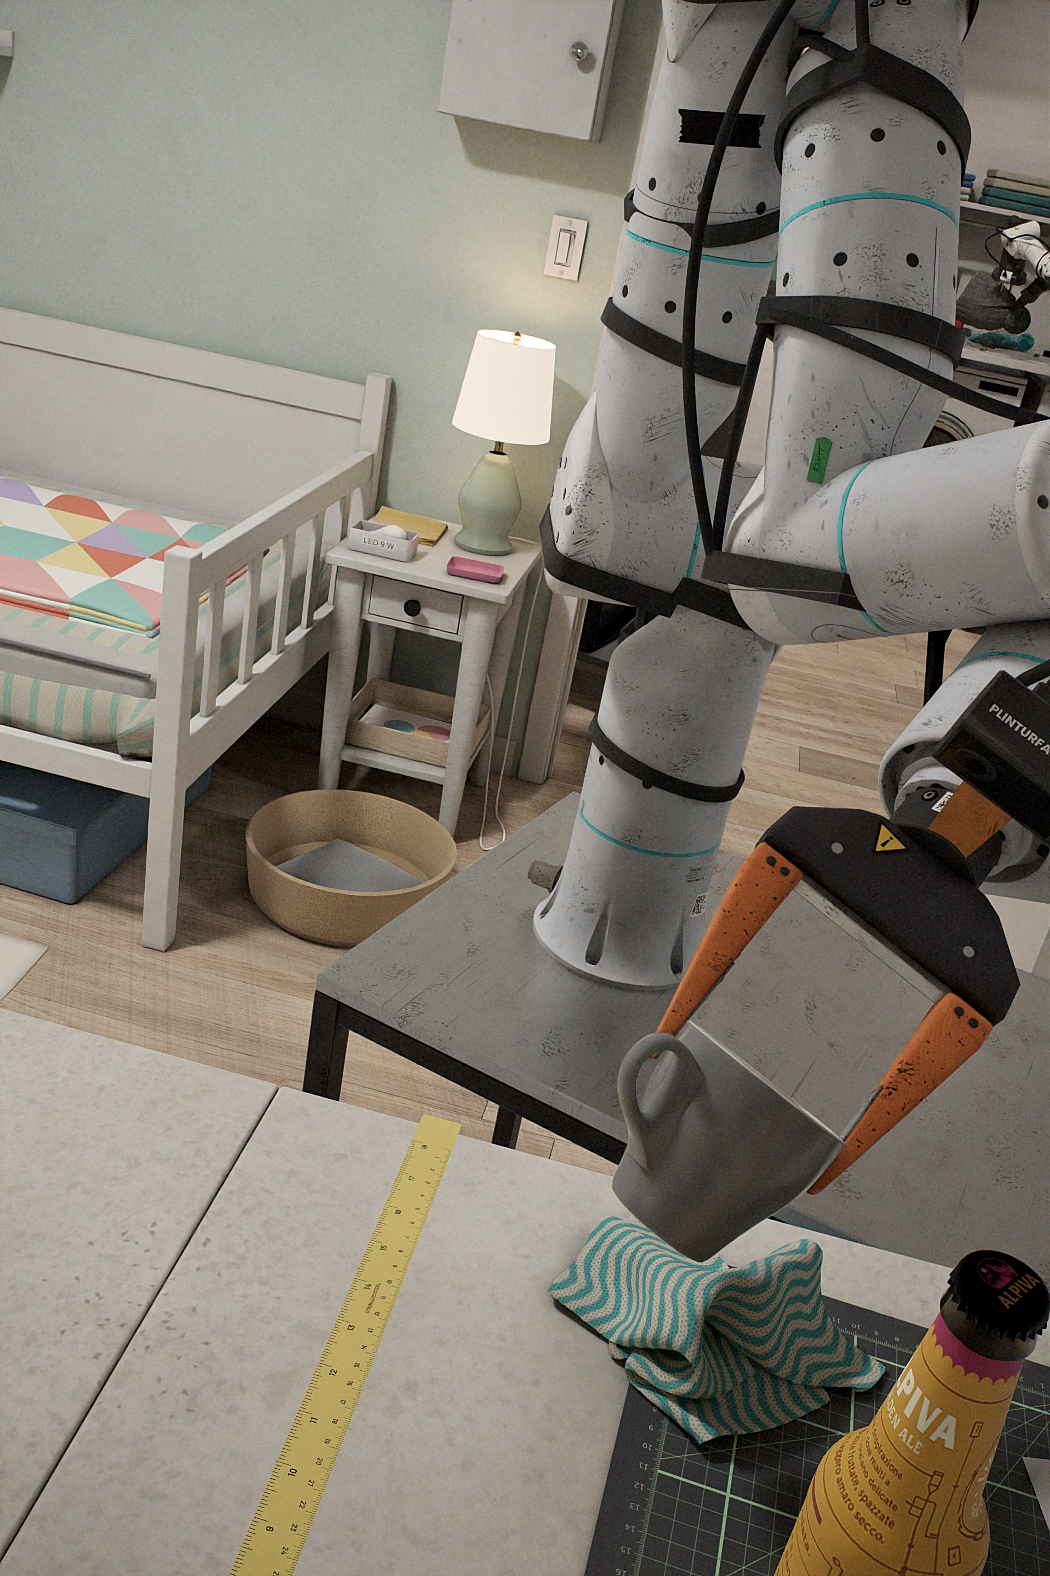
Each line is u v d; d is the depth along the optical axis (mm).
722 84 835
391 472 2994
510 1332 619
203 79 2736
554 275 2753
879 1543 395
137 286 2934
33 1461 522
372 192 2763
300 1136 710
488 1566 516
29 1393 548
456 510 3001
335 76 2687
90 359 2972
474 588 2603
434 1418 571
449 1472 550
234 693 2434
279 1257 634
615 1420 586
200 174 2813
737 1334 609
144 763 2233
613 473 967
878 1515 397
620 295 930
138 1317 591
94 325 2988
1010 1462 599
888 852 642
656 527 974
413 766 2847
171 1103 715
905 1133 1018
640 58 2571
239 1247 636
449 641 3131
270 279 2874
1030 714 574
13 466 3119
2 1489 509
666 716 1041
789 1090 1041
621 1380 606
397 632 3146
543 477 2934
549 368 2658
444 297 2820
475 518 2775
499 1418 577
